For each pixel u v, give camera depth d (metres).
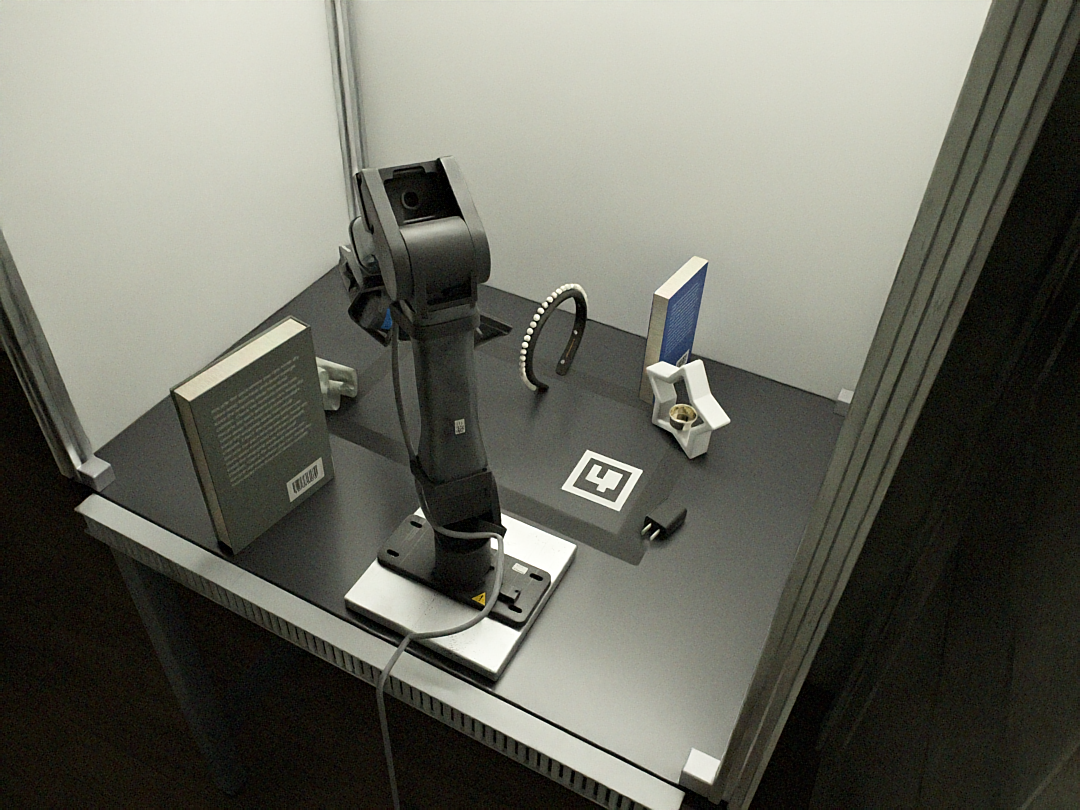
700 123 1.119
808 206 1.115
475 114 1.271
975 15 0.909
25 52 0.884
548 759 0.875
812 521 0.567
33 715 1.795
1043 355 0.992
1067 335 0.939
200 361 1.267
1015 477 0.925
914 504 1.504
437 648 0.934
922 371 0.470
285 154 1.280
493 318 1.157
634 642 0.958
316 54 1.267
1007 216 1.162
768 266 1.191
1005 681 0.715
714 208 1.179
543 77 1.185
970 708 0.784
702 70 1.078
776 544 1.065
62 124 0.947
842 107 1.025
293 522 1.069
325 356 1.305
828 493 0.548
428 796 1.699
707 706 0.904
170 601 1.303
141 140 1.047
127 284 1.101
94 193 1.013
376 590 0.977
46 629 1.946
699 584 1.018
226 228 1.224
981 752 0.705
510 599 0.955
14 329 0.946
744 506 1.109
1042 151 1.098
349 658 0.954
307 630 0.960
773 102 1.060
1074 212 0.997
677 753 0.865
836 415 1.241
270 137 1.241
